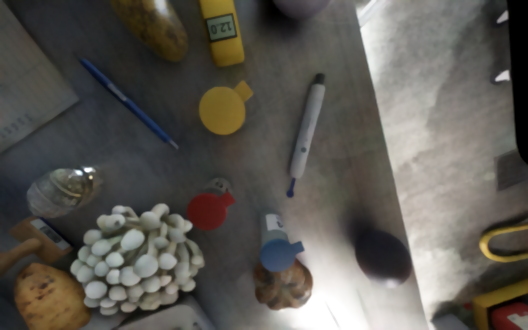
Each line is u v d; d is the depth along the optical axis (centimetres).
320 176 21.3
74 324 21.2
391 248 18.6
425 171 119.1
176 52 15.4
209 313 26.0
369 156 20.9
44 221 20.9
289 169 20.1
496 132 114.3
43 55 16.5
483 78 105.3
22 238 19.8
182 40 15.2
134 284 14.6
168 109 18.6
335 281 25.5
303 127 18.3
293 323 27.3
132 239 14.3
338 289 25.9
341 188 21.8
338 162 20.9
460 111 109.7
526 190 126.4
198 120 19.0
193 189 21.0
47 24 16.2
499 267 143.9
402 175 119.1
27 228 19.5
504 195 126.6
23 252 18.5
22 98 17.4
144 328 25.7
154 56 17.3
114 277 14.2
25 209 20.7
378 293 26.5
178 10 16.4
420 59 101.0
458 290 148.4
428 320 156.0
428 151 115.5
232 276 24.5
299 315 26.9
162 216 18.8
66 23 16.3
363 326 28.1
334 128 19.9
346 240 23.8
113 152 19.5
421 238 133.1
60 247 20.7
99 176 19.6
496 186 123.9
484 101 108.8
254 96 18.6
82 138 18.9
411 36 97.8
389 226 23.5
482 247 134.4
